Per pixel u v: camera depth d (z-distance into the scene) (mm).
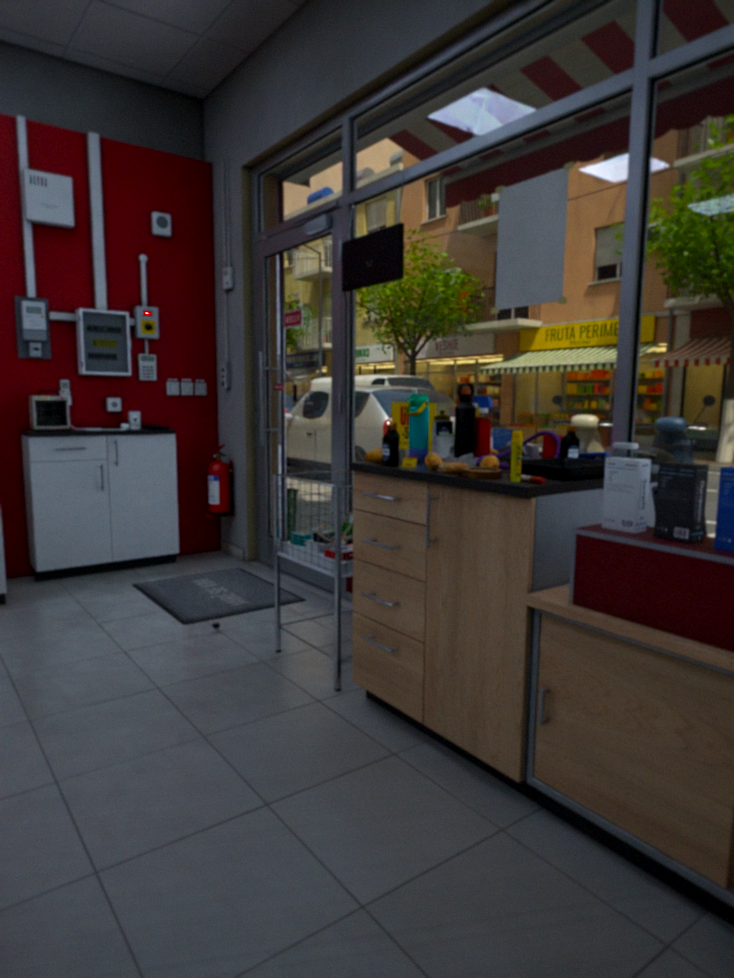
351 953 1320
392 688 2214
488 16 2523
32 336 3911
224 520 4777
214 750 2081
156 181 4288
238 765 1996
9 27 3684
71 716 2297
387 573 2189
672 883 1501
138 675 2642
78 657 2822
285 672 2684
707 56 1915
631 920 1412
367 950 1327
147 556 4294
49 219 3881
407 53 2822
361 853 1612
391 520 2150
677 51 1963
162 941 1345
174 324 4468
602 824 1591
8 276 3855
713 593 1321
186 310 4505
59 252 4000
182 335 4509
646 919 1413
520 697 1750
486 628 1833
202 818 1742
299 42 3500
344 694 2487
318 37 3354
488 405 2482
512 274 2566
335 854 1608
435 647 2017
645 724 1482
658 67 2013
